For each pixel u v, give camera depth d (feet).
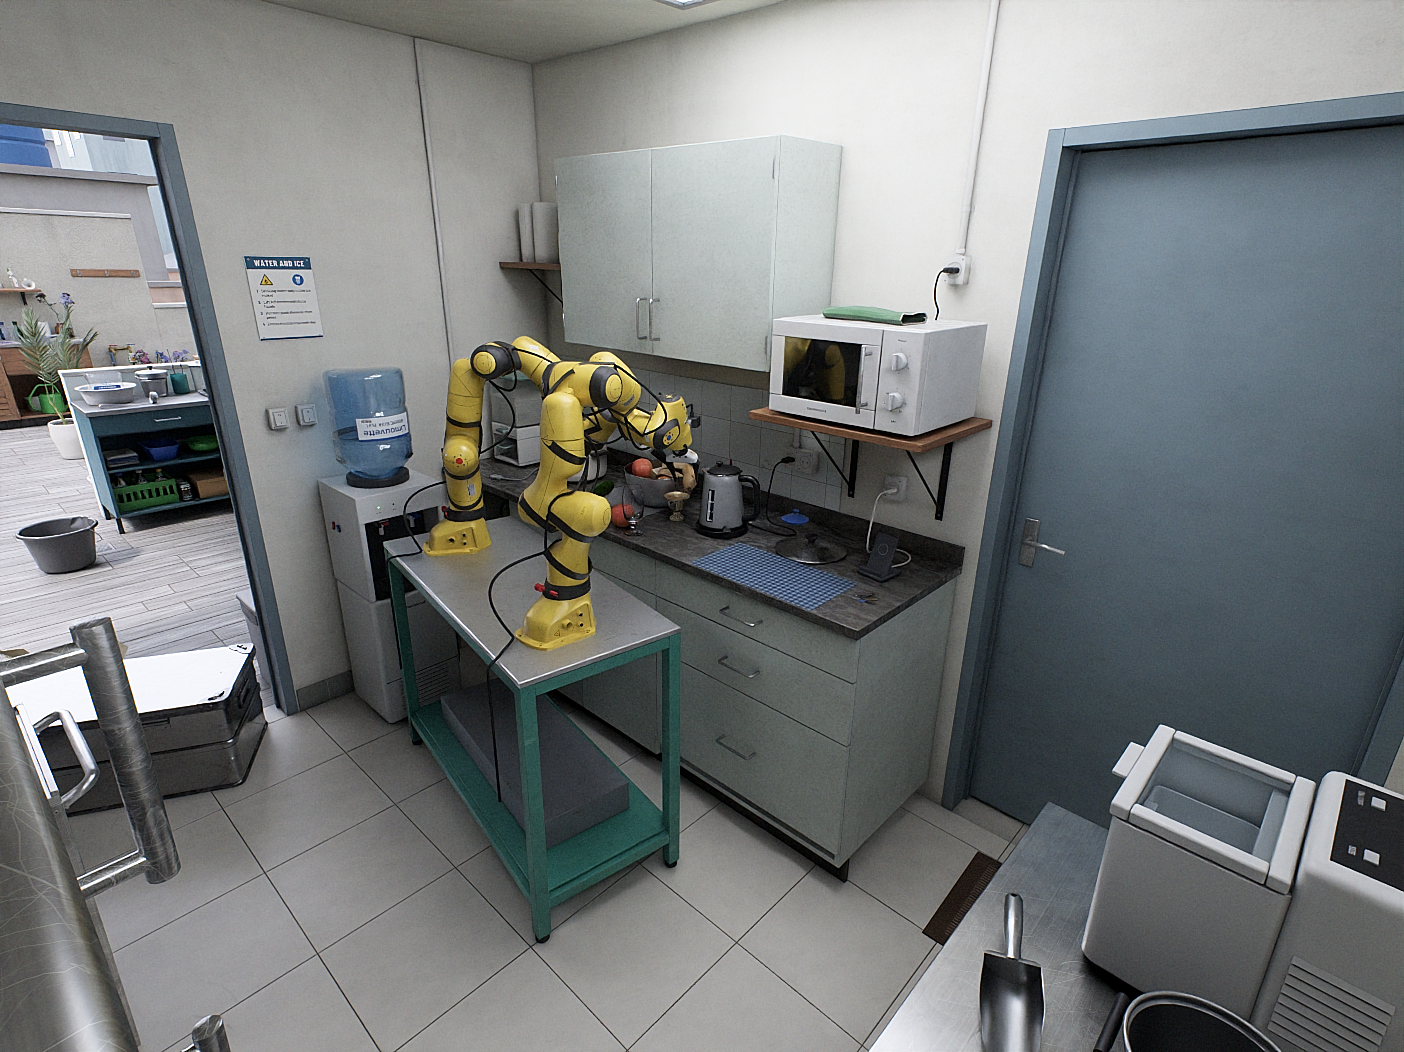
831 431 6.595
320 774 8.843
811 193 7.176
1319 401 5.661
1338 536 5.781
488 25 8.431
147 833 1.864
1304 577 5.984
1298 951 2.853
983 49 6.296
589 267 8.761
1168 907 3.141
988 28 6.175
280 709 10.057
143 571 14.165
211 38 7.655
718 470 8.035
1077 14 5.799
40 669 1.632
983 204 6.583
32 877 0.614
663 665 6.812
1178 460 6.366
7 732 0.803
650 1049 5.892
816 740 6.926
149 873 1.903
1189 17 5.361
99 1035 0.500
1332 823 2.957
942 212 6.842
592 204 8.463
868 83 7.028
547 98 10.089
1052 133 6.095
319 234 8.769
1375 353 5.396
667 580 7.850
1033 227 6.353
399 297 9.610
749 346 7.410
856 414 6.399
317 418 9.248
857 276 7.577
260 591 9.341
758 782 7.639
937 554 7.662
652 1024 6.079
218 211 8.025
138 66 7.315
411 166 9.331
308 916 7.007
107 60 7.153
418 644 9.654
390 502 8.895
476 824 8.108
